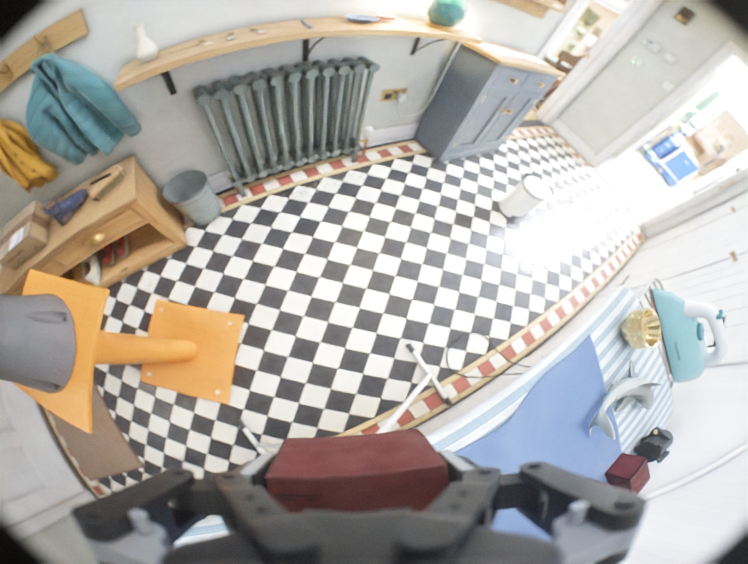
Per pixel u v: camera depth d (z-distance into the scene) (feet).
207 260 3.582
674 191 8.079
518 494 0.211
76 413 0.844
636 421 0.871
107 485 1.961
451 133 4.107
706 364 0.840
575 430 0.814
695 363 0.882
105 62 0.924
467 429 0.767
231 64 1.906
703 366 0.848
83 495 1.519
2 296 0.551
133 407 2.682
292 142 3.576
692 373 0.894
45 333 0.777
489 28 2.374
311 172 4.337
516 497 0.210
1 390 1.279
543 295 4.345
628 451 0.812
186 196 3.490
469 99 3.286
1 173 0.854
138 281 3.272
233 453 2.800
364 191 4.372
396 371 3.558
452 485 0.201
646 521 0.405
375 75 3.015
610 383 0.908
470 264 4.265
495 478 0.224
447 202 4.590
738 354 0.813
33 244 1.523
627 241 5.442
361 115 3.371
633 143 5.826
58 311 0.934
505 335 3.986
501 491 0.219
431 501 0.274
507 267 4.380
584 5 5.737
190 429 2.789
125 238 3.166
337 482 0.273
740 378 0.656
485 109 3.580
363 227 4.151
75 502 1.213
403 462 0.310
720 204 3.113
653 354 1.012
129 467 2.254
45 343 0.760
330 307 3.687
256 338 3.385
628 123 4.341
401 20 1.933
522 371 3.452
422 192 4.567
